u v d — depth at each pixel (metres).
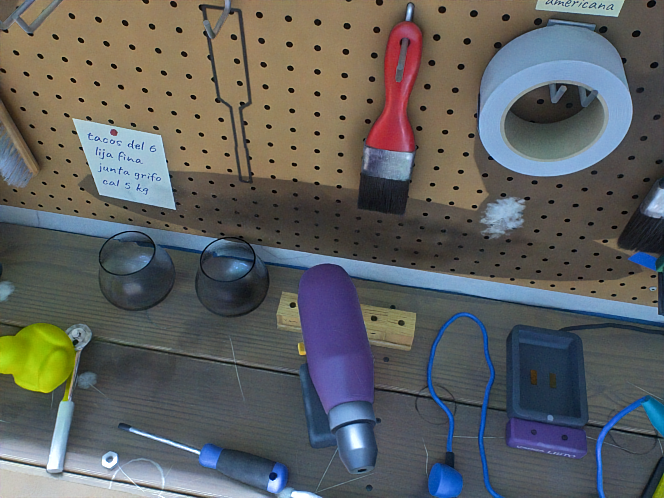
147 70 0.573
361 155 0.617
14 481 0.663
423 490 0.674
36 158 0.714
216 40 0.531
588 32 0.452
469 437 0.711
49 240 0.864
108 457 0.681
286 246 0.774
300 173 0.655
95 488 0.661
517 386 0.715
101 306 0.802
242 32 0.519
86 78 0.595
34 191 0.770
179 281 0.829
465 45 0.493
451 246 0.715
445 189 0.636
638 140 0.541
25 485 0.660
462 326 0.801
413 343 0.784
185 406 0.723
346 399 0.514
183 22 0.522
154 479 0.672
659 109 0.511
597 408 0.738
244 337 0.781
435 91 0.535
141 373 0.747
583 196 0.610
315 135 0.605
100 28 0.542
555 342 0.771
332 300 0.562
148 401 0.726
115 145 0.668
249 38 0.523
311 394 0.700
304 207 0.702
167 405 0.723
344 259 0.818
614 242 0.659
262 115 0.595
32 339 0.695
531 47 0.450
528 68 0.437
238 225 0.754
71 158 0.702
